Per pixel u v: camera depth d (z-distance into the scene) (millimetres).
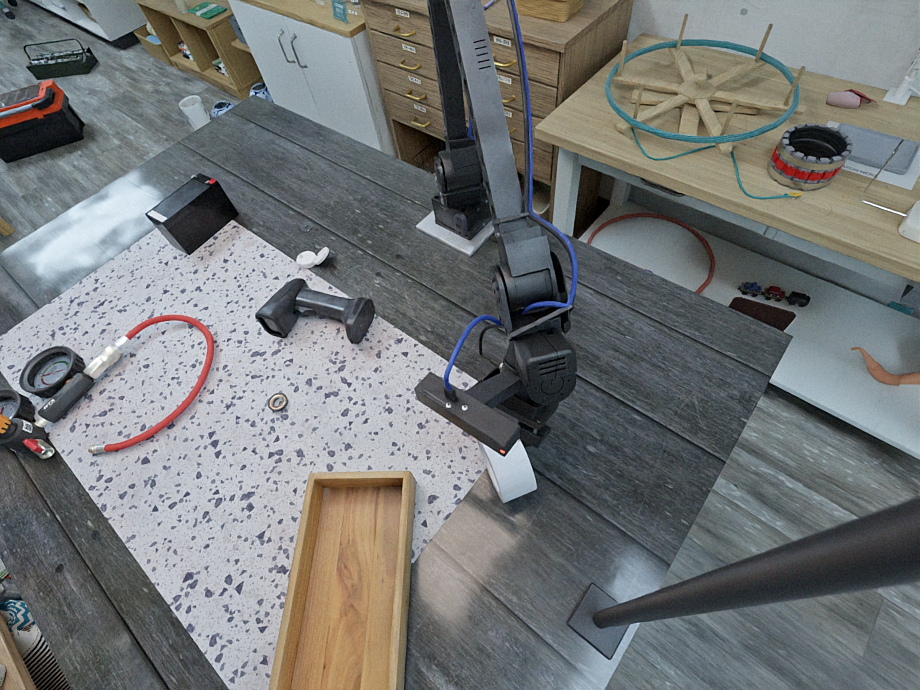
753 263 1716
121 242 1080
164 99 3238
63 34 4061
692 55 1390
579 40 1329
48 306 990
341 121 2252
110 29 3611
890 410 1374
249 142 1248
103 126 3127
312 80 2168
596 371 770
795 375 1464
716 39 1396
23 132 2903
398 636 551
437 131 1909
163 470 756
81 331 940
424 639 592
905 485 1427
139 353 893
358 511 676
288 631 570
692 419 709
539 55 1366
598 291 858
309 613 611
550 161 1623
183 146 1272
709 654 1255
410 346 835
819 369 1466
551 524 649
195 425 795
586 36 1347
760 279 1674
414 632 597
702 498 647
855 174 1057
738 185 1078
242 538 683
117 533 707
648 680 1239
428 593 619
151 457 771
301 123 1271
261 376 834
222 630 621
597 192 2058
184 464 757
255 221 1069
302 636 598
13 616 867
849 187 1038
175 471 752
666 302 829
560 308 541
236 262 1001
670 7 1416
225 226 1069
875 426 1354
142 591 659
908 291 976
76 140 3048
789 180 1041
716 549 1388
